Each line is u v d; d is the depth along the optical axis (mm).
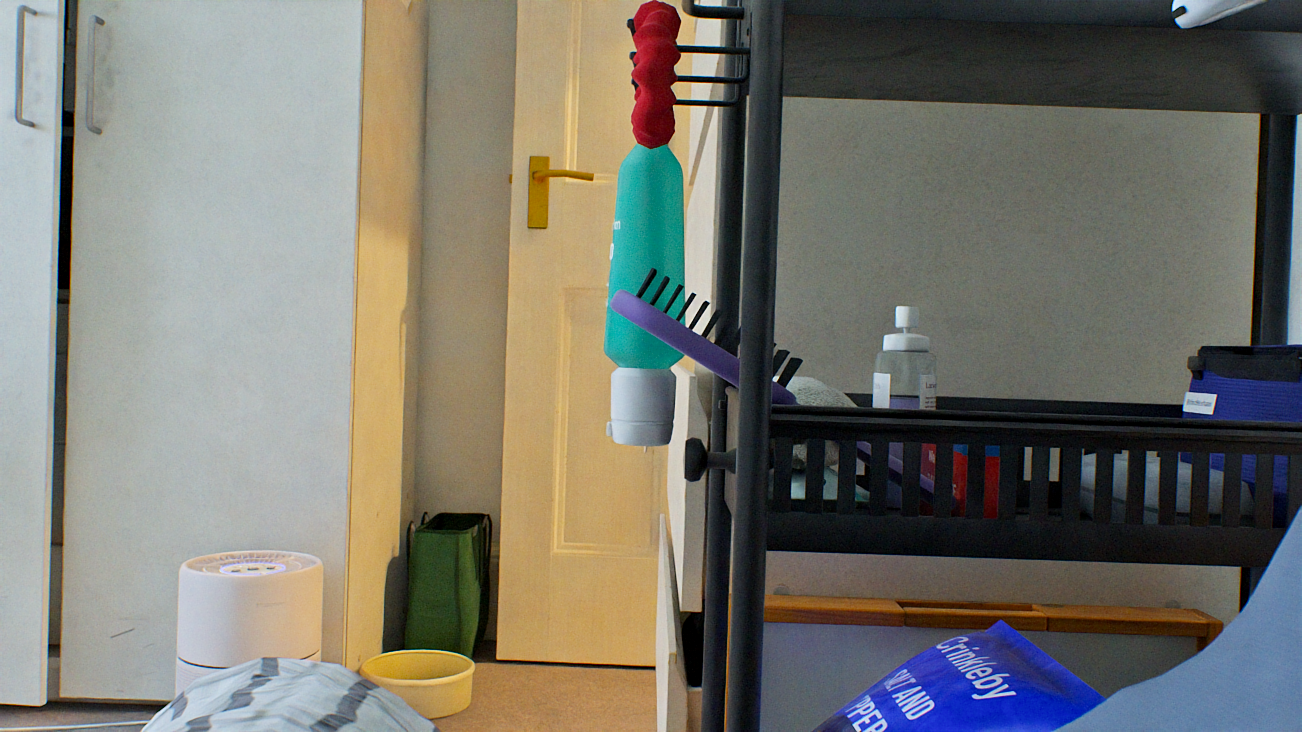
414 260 2494
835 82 701
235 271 2001
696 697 873
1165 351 842
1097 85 685
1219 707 148
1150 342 842
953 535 566
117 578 2009
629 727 2028
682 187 651
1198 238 841
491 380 2601
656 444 647
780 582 844
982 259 841
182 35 1994
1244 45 589
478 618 2383
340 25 1995
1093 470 677
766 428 539
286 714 272
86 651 2011
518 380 2385
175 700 343
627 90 2382
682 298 650
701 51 590
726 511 763
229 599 1768
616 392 650
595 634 2388
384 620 2323
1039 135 840
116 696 2012
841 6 562
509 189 2594
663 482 2379
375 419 2187
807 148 839
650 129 575
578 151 2387
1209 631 804
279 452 2007
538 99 2375
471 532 2368
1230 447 566
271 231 2000
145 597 2010
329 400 2005
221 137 1997
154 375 2004
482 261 2596
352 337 2004
